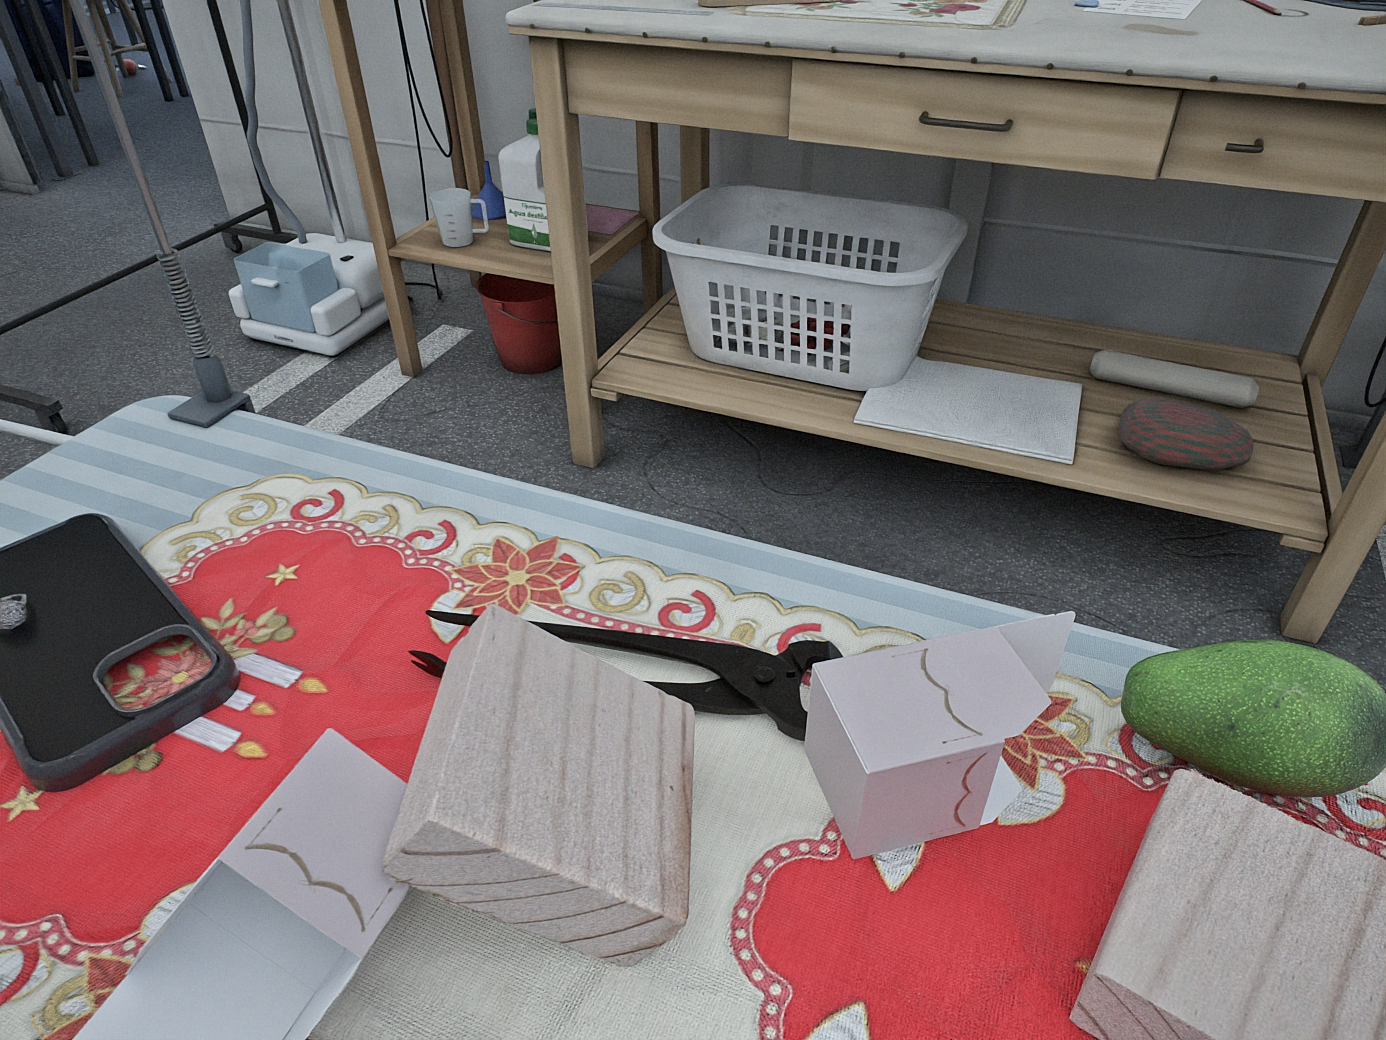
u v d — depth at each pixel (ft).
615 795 1.019
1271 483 5.395
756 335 6.203
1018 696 1.099
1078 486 5.406
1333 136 4.016
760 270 5.844
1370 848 1.124
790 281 5.804
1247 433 5.387
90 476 1.773
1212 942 0.917
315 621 1.453
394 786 0.999
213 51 9.341
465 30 7.452
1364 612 5.538
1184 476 5.418
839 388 6.251
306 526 1.640
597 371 6.469
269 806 0.923
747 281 5.942
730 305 7.153
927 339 6.782
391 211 9.604
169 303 9.084
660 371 6.462
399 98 8.801
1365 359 6.845
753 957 1.029
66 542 1.555
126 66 16.234
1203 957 0.905
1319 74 3.806
